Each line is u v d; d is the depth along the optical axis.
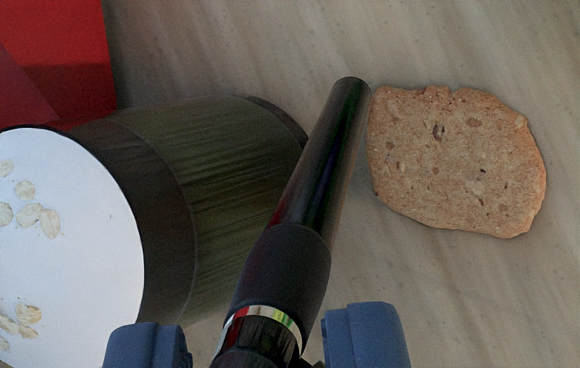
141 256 0.289
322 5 0.378
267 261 0.181
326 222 0.199
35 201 0.288
